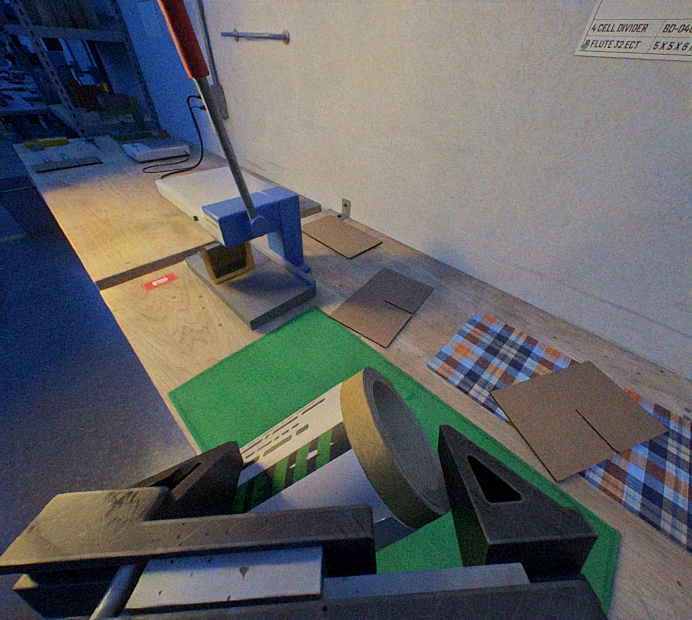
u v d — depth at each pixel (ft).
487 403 1.654
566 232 1.976
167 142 4.780
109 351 5.319
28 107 7.246
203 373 1.703
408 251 2.897
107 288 2.388
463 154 2.210
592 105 1.614
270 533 0.215
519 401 1.662
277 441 0.406
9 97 7.697
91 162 4.312
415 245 2.936
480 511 0.293
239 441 1.424
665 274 1.724
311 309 2.174
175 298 2.193
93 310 6.085
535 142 1.868
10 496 3.596
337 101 2.792
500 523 0.282
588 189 1.791
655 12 1.330
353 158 2.978
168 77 5.015
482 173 2.177
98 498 0.249
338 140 3.007
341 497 0.329
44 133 13.600
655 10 1.328
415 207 2.728
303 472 0.353
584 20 1.494
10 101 7.714
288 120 3.397
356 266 2.646
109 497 0.250
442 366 1.836
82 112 5.761
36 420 4.312
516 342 2.026
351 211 3.361
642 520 1.266
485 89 1.924
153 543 0.215
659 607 1.063
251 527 0.220
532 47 1.675
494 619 0.167
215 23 3.509
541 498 0.301
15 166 12.179
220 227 1.864
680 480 1.395
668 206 1.588
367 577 0.208
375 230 3.202
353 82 2.579
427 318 2.171
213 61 3.891
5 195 7.468
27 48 12.121
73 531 0.226
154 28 4.560
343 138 2.949
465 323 2.151
